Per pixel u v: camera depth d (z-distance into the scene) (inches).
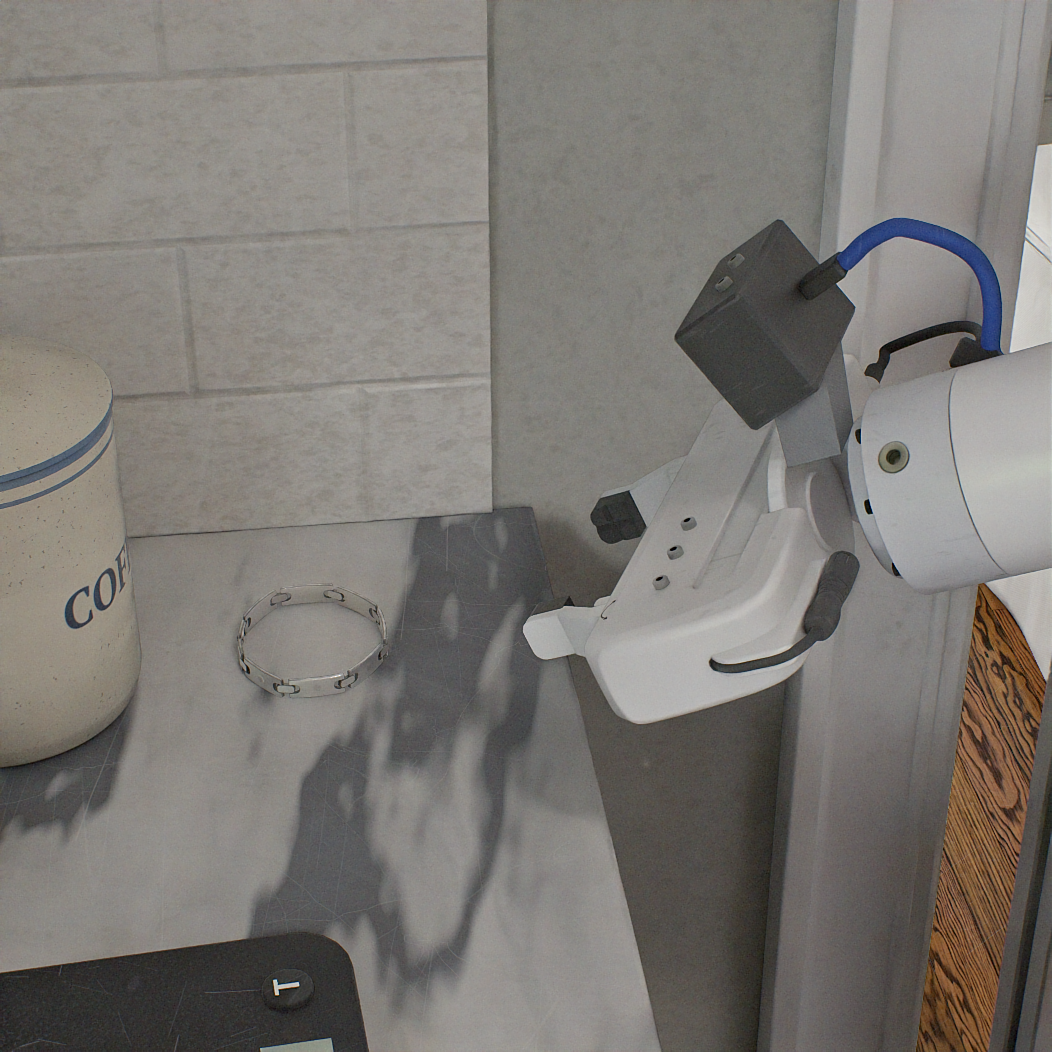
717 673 30.49
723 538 32.36
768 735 45.74
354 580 39.69
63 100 36.10
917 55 37.22
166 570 39.97
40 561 33.33
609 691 31.12
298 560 40.23
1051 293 90.16
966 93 37.74
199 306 38.43
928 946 49.69
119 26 35.54
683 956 48.91
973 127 38.11
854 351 39.70
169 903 32.69
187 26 35.68
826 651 43.36
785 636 29.87
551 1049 30.25
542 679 37.22
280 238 37.91
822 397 31.49
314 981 30.36
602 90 37.51
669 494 34.42
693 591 31.05
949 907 84.46
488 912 32.51
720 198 38.89
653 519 33.89
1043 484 29.91
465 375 39.83
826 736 44.86
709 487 33.92
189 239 37.71
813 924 47.86
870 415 31.51
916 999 49.92
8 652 33.87
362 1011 30.85
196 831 34.03
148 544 40.68
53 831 34.04
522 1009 30.88
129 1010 29.91
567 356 40.25
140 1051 29.29
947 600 43.55
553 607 33.57
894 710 45.03
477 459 40.83
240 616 38.77
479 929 32.21
